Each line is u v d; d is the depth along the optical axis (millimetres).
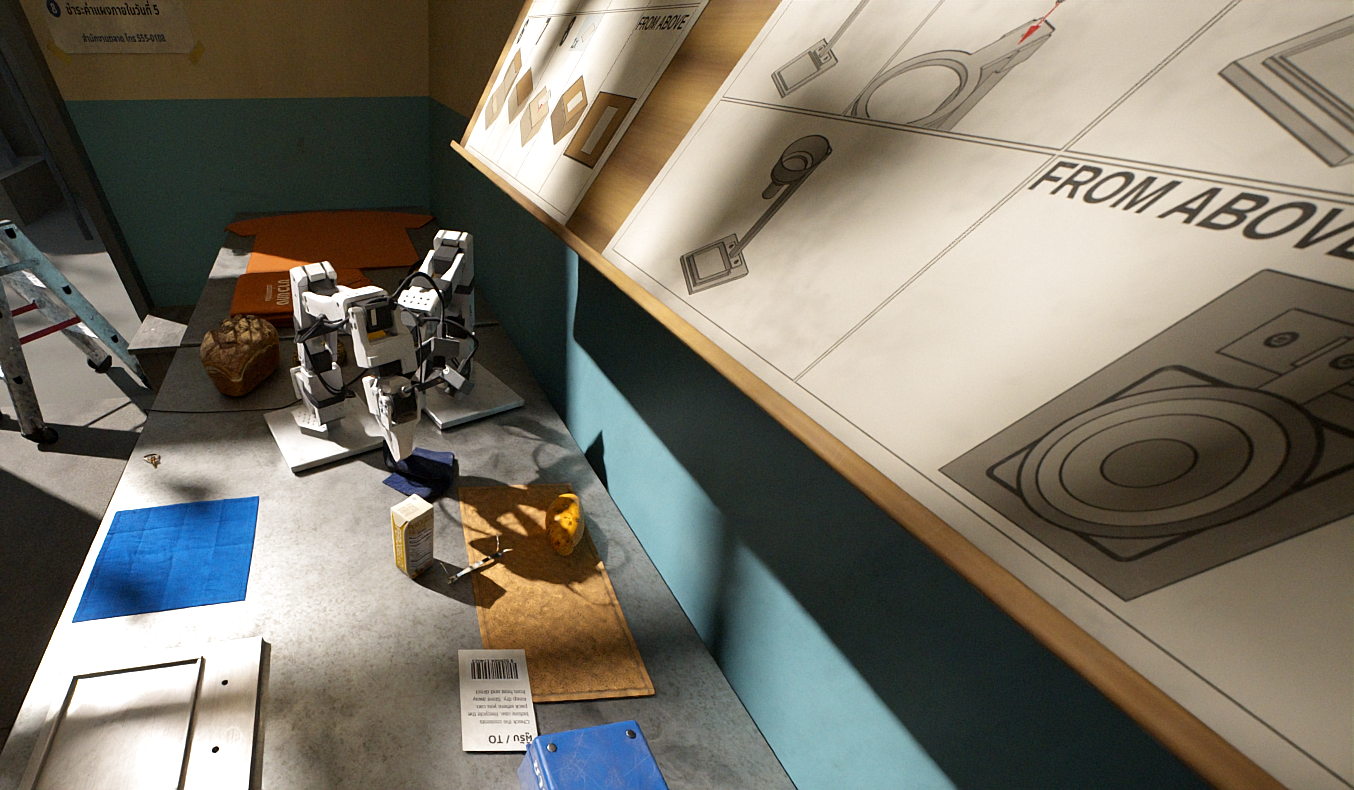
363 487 686
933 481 155
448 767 425
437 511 652
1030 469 138
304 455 713
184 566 582
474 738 437
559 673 483
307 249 1426
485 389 846
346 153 1670
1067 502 130
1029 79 157
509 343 1006
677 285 267
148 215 1712
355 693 472
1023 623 126
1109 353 130
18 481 1951
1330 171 109
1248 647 104
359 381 895
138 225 1730
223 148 1607
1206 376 116
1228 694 105
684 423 526
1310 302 107
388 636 517
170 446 753
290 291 1113
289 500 667
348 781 417
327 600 550
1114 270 133
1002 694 279
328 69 1504
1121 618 119
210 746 427
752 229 234
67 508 1841
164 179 1643
